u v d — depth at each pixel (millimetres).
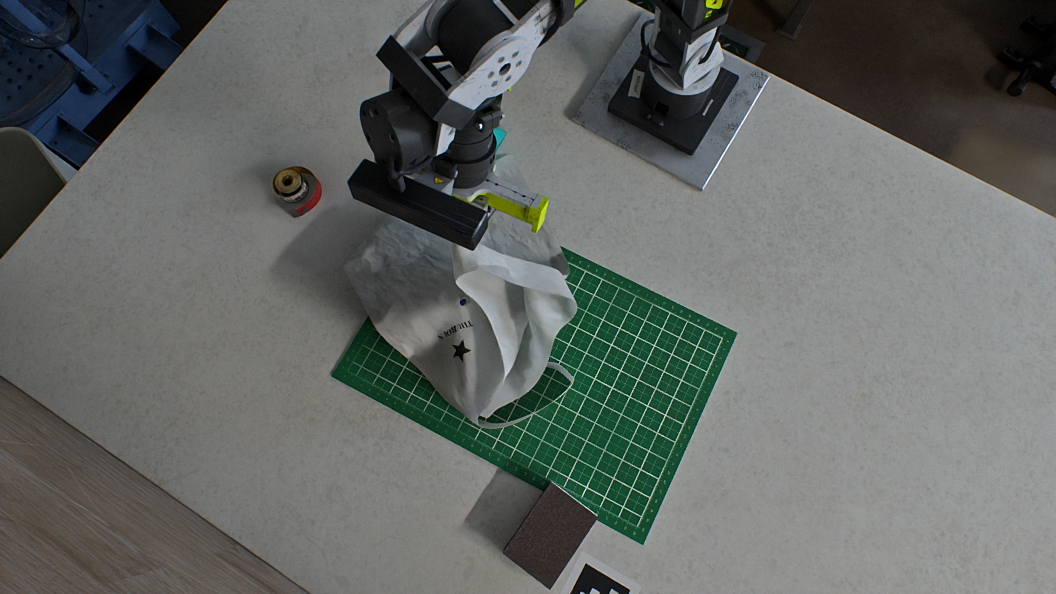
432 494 756
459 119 480
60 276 825
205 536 705
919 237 843
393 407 780
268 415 779
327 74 904
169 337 804
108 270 827
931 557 740
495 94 489
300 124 883
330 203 853
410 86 459
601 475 760
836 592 730
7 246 1332
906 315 815
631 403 783
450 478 761
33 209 1307
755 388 790
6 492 548
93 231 841
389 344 801
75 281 823
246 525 746
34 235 839
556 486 731
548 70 907
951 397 788
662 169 864
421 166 528
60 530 542
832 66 1751
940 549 742
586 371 793
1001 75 1746
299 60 910
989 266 833
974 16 1796
